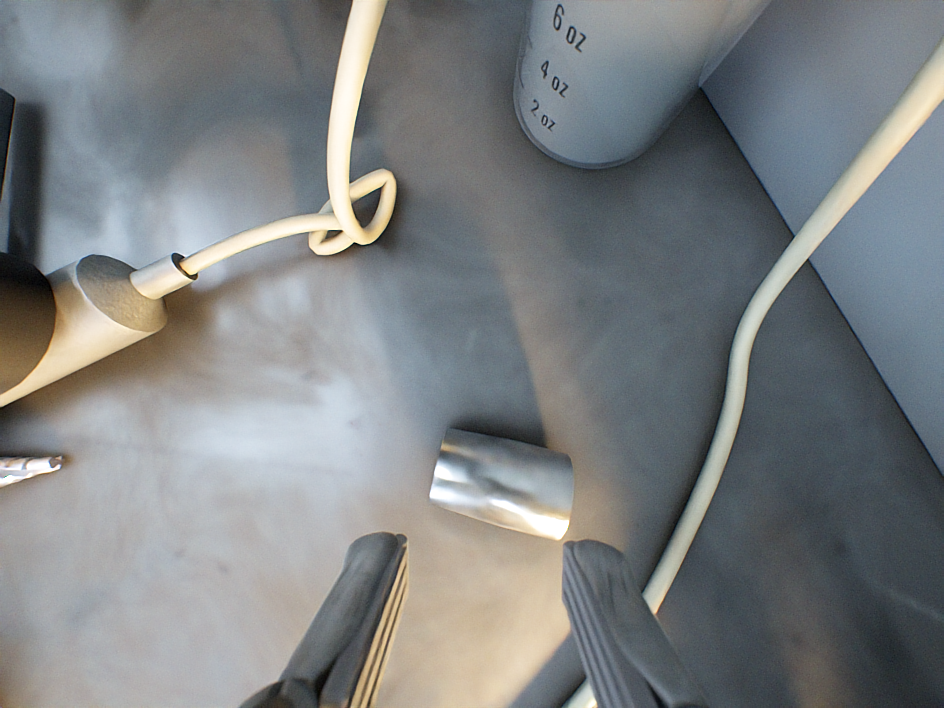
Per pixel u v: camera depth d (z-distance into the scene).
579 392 0.143
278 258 0.150
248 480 0.142
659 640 0.055
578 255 0.149
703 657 0.133
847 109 0.113
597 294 0.147
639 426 0.142
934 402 0.128
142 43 0.161
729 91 0.144
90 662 0.136
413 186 0.153
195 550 0.140
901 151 0.106
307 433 0.143
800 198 0.138
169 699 0.135
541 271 0.148
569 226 0.150
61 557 0.140
